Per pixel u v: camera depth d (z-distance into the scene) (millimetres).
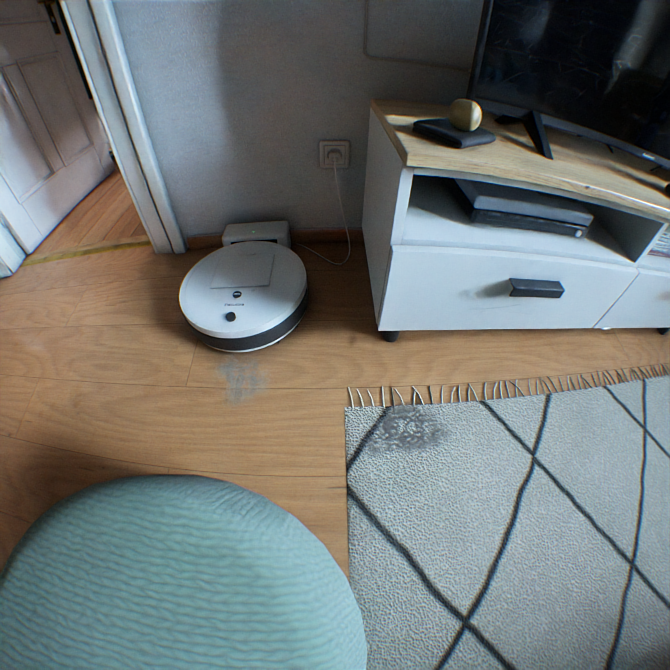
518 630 341
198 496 273
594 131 396
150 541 213
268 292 710
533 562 416
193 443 577
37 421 569
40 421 570
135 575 189
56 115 983
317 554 301
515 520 471
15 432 542
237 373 682
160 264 924
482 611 373
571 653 296
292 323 720
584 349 721
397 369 691
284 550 256
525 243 480
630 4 214
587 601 349
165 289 850
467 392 653
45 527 205
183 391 649
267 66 545
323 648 181
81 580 175
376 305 636
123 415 604
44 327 761
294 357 710
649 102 322
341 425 611
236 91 587
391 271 498
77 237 1079
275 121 661
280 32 482
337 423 613
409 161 344
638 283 501
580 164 403
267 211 883
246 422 611
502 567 419
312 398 647
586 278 499
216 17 437
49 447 534
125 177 720
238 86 578
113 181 1443
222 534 235
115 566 191
